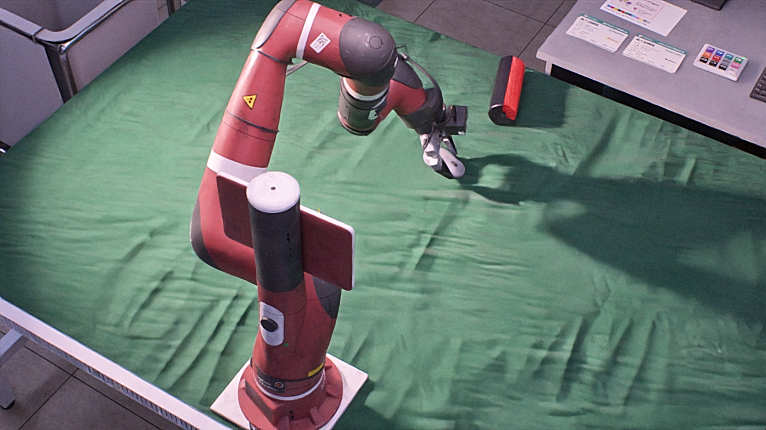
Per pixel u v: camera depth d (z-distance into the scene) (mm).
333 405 1948
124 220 2270
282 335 1736
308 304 1737
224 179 1597
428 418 1961
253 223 1542
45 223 2257
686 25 2828
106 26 2732
